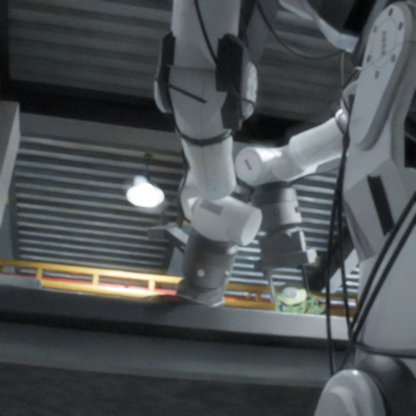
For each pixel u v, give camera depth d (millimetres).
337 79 6434
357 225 612
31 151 7362
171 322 867
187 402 1140
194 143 884
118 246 9228
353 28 725
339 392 517
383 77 556
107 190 8073
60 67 6294
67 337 857
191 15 798
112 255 9396
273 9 5168
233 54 805
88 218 8587
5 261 6849
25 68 6281
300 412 1200
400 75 539
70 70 6317
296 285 1192
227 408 1172
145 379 1037
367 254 608
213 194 971
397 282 549
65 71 6327
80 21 5805
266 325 896
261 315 903
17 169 7683
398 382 493
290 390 1088
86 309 850
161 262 9523
